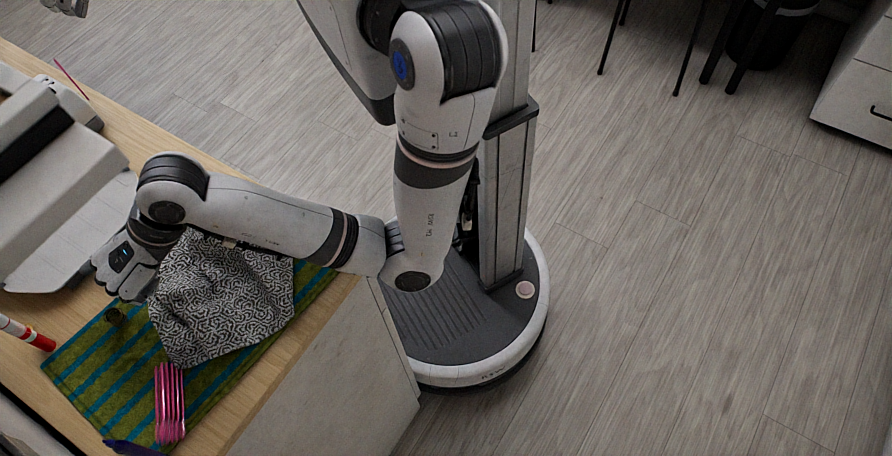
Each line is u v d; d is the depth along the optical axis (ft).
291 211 2.345
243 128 7.273
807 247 6.178
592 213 6.481
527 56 3.015
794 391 5.452
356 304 3.094
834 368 5.543
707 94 7.265
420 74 1.773
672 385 5.521
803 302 5.879
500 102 3.210
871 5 6.606
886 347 5.623
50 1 2.789
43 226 1.334
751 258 6.139
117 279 2.382
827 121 6.731
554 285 6.071
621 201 6.544
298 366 2.824
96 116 3.314
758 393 5.455
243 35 8.099
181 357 2.651
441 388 5.189
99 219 2.956
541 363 5.671
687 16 7.958
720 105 7.171
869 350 5.615
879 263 6.057
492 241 4.404
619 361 5.652
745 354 5.640
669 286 6.018
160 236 2.221
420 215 2.311
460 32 1.765
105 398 2.606
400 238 2.590
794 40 7.095
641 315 5.874
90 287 2.897
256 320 2.749
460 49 1.763
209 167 3.236
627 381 5.555
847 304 5.851
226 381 2.623
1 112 1.326
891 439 5.125
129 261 2.362
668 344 5.717
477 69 1.817
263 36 8.075
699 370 5.581
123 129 3.396
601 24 7.944
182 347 2.687
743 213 6.410
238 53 7.929
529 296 5.100
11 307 2.859
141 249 2.340
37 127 1.369
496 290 5.147
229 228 2.239
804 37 7.683
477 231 5.291
